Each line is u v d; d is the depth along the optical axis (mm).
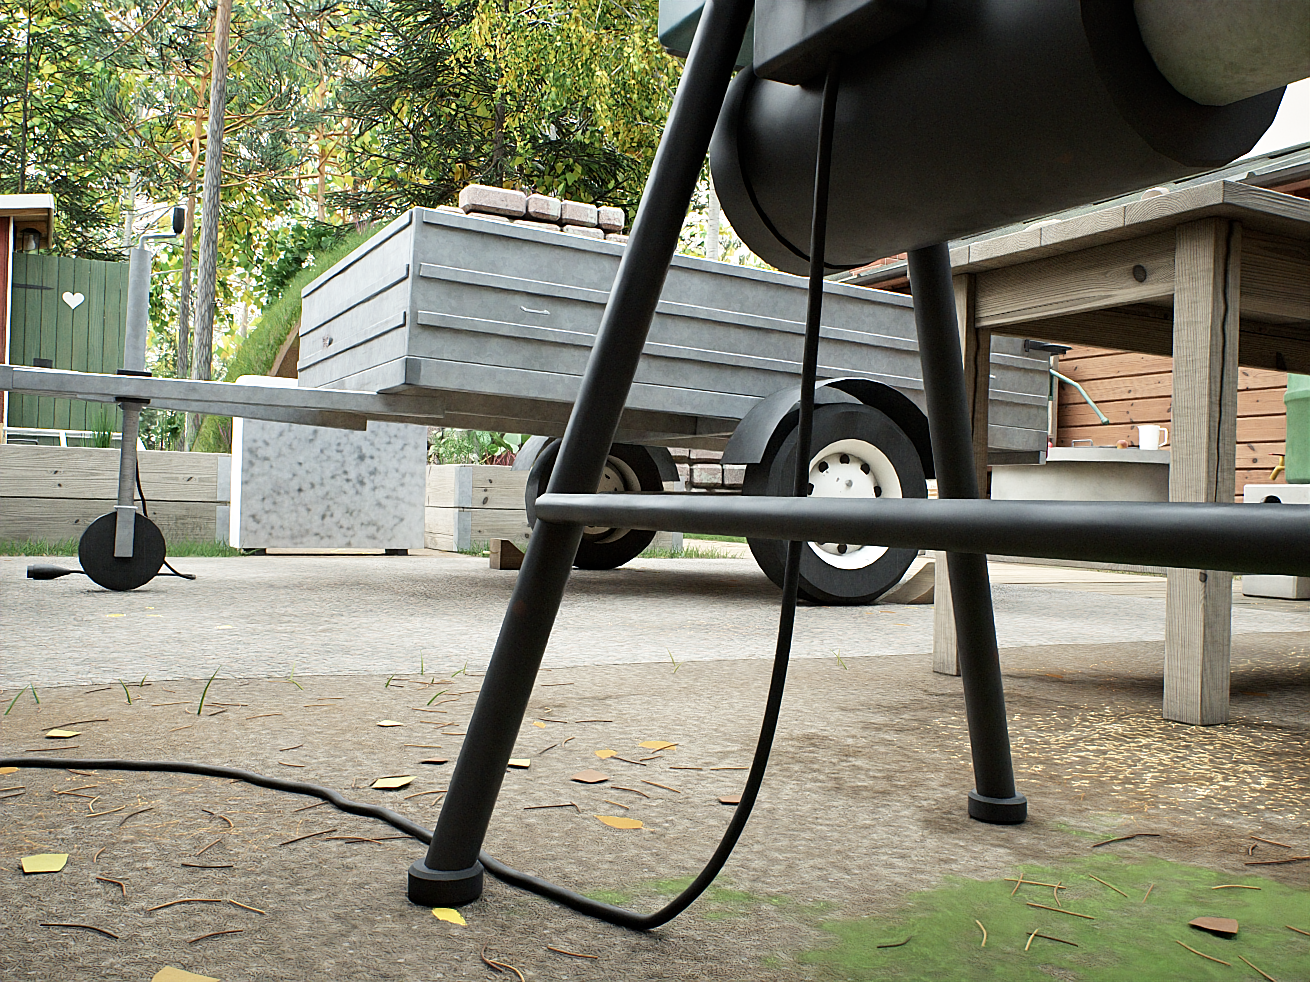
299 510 4687
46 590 2787
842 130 663
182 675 1562
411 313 2622
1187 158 541
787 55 652
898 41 615
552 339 2779
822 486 2978
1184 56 512
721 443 4438
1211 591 1414
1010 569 5254
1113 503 349
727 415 3026
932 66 593
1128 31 520
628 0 15160
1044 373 3574
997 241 1674
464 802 723
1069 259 1629
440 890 712
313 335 3537
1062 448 6301
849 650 2055
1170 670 1447
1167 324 2032
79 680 1497
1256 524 303
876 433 3026
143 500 3038
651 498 608
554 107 15913
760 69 676
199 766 1032
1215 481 1416
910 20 596
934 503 417
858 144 657
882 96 629
